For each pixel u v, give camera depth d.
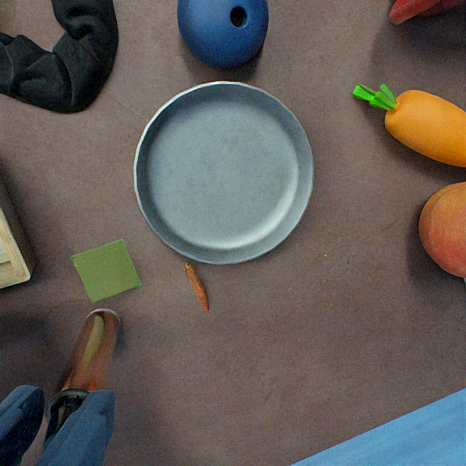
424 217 0.302
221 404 0.335
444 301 0.355
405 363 0.364
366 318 0.343
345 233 0.319
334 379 0.352
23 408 0.168
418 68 0.297
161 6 0.253
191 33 0.228
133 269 0.287
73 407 0.185
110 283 0.285
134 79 0.260
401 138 0.285
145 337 0.306
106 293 0.287
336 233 0.317
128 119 0.265
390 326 0.350
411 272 0.341
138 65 0.259
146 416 0.323
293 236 0.310
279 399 0.345
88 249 0.281
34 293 0.281
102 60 0.244
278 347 0.332
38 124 0.255
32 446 0.309
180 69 0.264
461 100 0.311
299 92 0.284
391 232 0.327
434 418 0.368
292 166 0.286
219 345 0.321
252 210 0.290
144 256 0.290
